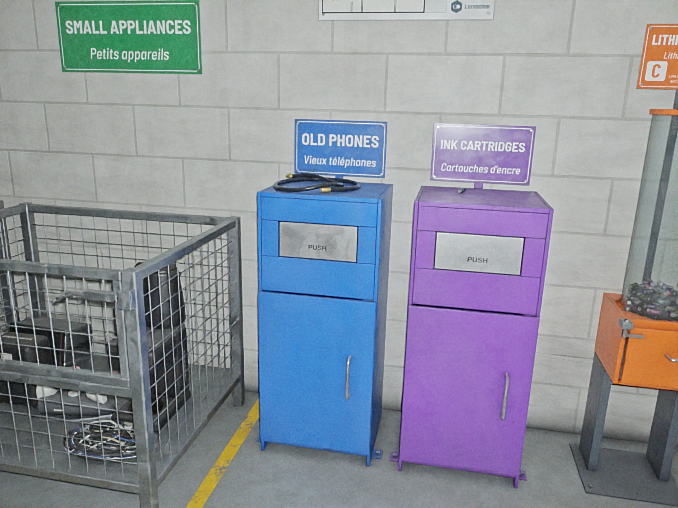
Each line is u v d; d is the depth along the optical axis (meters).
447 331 1.743
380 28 1.932
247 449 2.022
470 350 1.744
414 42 1.921
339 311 1.799
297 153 2.042
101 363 2.323
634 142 1.863
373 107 2.005
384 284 1.972
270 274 1.830
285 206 1.759
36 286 2.355
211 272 2.309
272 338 1.874
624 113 1.847
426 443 1.859
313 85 2.028
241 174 2.172
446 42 1.901
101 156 2.274
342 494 1.802
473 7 1.853
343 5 1.933
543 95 1.882
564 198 1.954
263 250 1.813
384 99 1.991
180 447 1.779
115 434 1.721
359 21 1.940
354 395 1.867
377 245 1.731
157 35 2.095
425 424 1.842
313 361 1.865
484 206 1.635
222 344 2.268
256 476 1.878
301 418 1.932
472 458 1.839
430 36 1.906
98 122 2.238
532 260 1.647
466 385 1.777
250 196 2.188
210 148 2.170
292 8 1.974
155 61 2.123
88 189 2.325
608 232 1.954
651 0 1.749
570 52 1.833
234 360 2.251
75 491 1.786
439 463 1.869
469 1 1.850
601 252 1.976
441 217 1.668
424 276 1.726
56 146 2.304
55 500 1.744
